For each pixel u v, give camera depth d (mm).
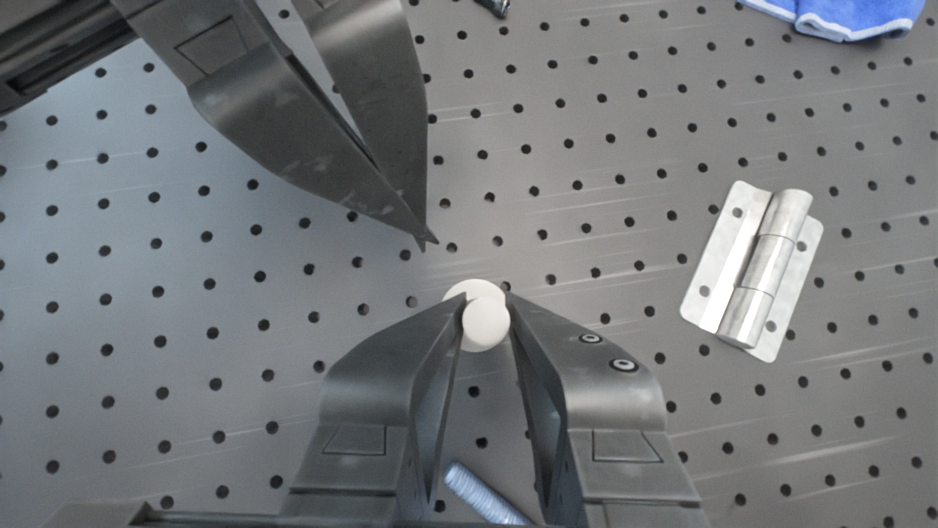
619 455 62
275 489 164
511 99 198
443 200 192
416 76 78
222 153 185
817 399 183
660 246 191
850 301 192
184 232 179
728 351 185
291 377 172
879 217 200
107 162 182
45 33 60
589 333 91
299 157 79
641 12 211
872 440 182
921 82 214
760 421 180
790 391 183
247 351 172
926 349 190
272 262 179
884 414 184
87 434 164
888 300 193
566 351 81
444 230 186
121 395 167
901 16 195
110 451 166
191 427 166
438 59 199
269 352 173
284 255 180
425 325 101
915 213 201
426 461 95
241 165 185
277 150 75
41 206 177
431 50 200
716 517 173
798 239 193
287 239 181
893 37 211
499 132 195
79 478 161
